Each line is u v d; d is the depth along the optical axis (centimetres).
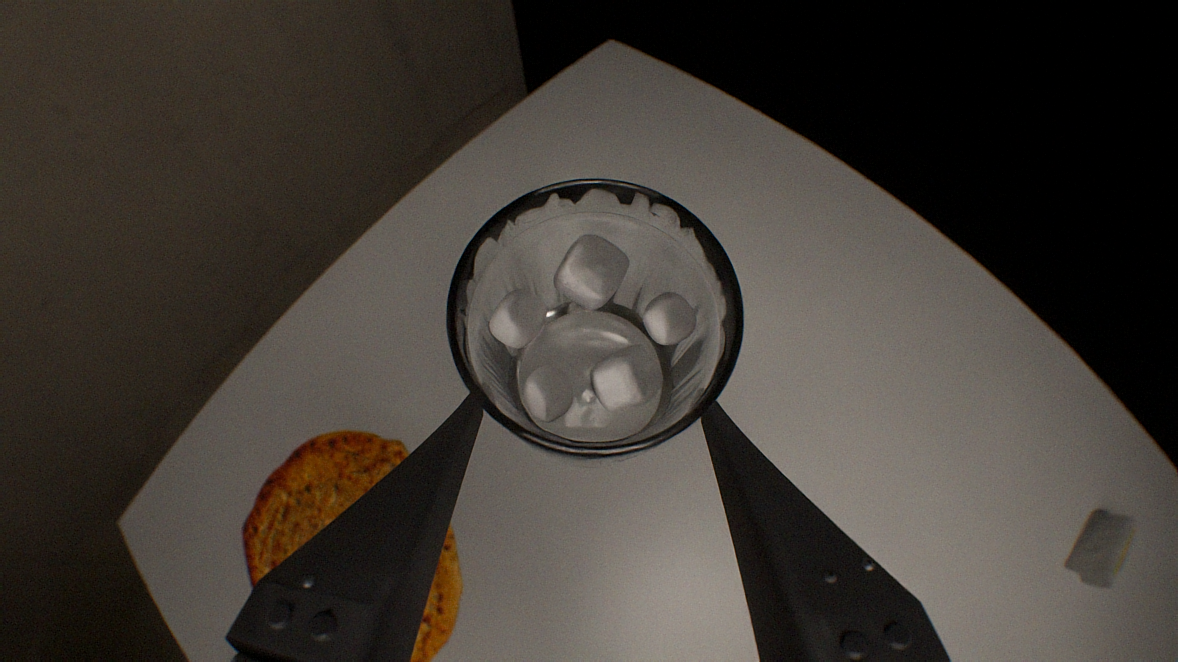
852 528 44.0
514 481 48.6
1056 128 43.5
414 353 54.8
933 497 44.1
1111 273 48.4
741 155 63.3
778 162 62.6
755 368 51.6
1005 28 40.1
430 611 43.0
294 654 5.1
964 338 50.9
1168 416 49.0
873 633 5.4
